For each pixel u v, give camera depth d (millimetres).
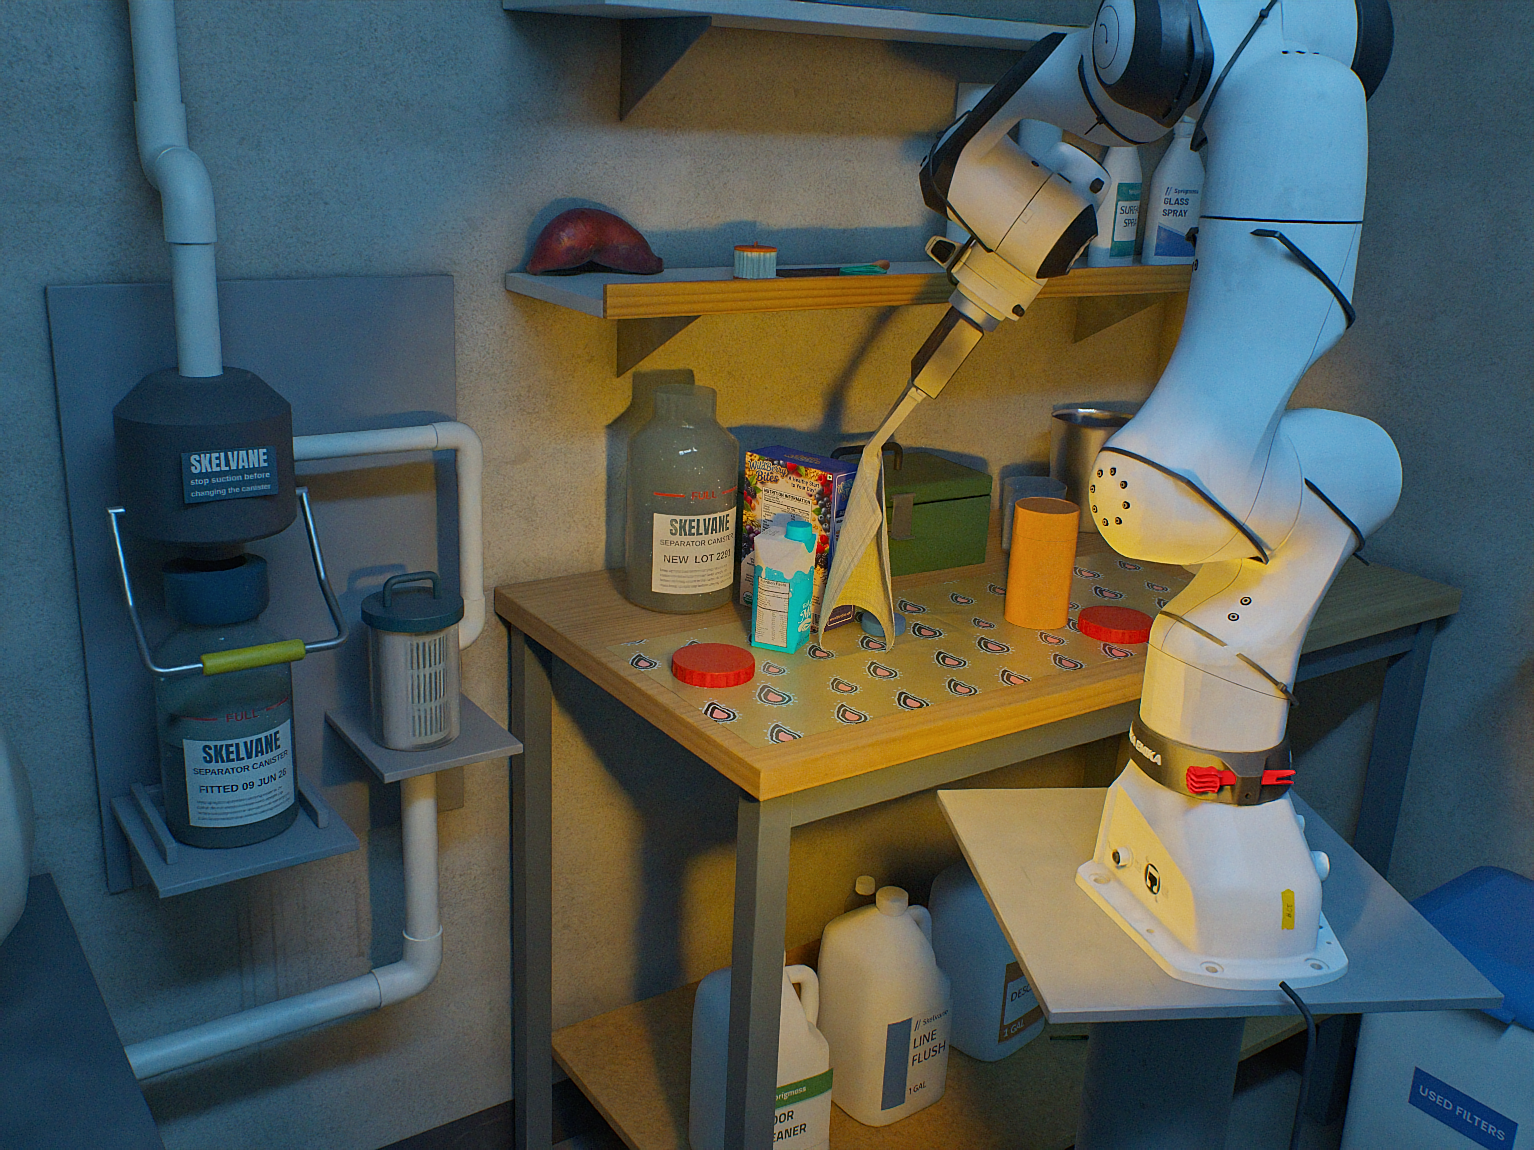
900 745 1506
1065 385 2385
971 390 2270
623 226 1782
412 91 1655
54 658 1605
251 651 1453
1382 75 1069
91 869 1694
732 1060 1565
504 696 1944
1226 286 1016
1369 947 1108
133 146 1509
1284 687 1086
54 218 1486
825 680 1628
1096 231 1449
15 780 1242
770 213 1971
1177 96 1034
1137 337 2451
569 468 1904
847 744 1471
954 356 1542
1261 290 1002
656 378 1941
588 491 1930
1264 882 1061
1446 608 2053
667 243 1894
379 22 1613
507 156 1739
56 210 1485
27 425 1525
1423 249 2077
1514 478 2014
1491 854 2118
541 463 1879
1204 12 1018
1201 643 1087
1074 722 1696
